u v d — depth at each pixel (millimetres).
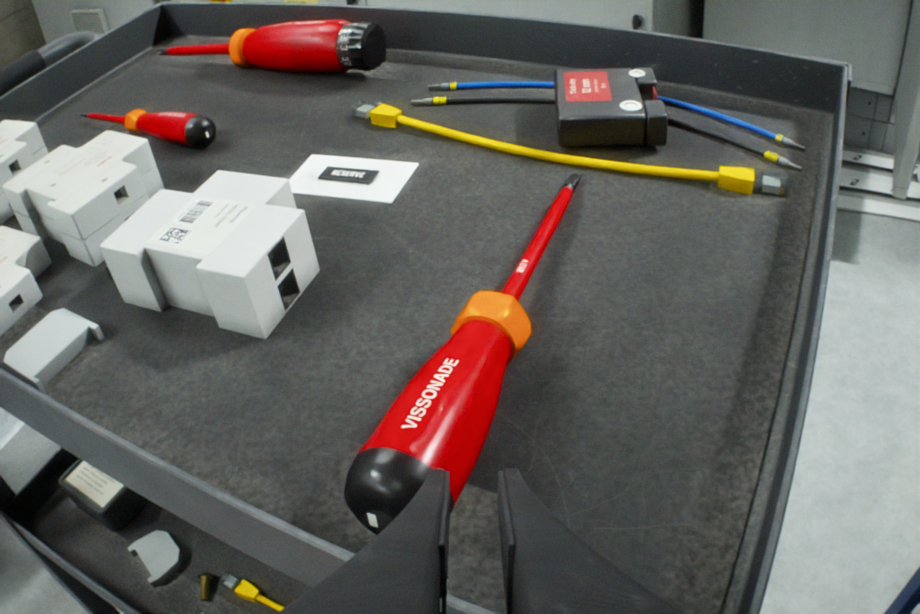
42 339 326
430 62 536
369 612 97
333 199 405
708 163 398
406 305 332
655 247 346
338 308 335
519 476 162
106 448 251
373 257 361
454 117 464
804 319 300
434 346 310
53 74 564
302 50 516
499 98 472
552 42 501
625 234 355
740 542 226
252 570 584
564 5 1711
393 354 309
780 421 262
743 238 344
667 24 1775
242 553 597
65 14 2591
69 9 2561
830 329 1455
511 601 126
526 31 505
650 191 381
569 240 356
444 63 532
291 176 429
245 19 616
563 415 275
